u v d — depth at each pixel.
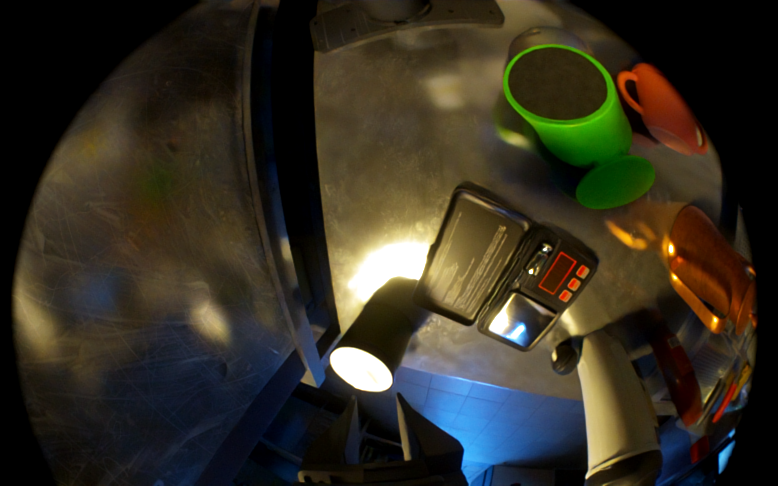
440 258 0.250
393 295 0.306
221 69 0.091
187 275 0.178
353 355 0.257
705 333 0.094
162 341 0.159
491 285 0.248
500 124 0.141
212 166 0.162
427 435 0.114
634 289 0.167
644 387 0.182
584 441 1.693
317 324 0.589
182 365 0.186
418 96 0.147
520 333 0.258
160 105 0.064
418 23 0.078
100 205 0.062
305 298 0.500
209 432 0.222
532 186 0.167
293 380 0.408
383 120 0.173
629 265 0.158
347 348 0.255
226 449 0.251
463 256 0.239
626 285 0.171
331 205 0.253
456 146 0.171
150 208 0.115
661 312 0.155
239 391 0.277
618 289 0.180
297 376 0.419
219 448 0.238
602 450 0.123
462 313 0.285
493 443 2.183
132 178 0.084
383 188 0.222
